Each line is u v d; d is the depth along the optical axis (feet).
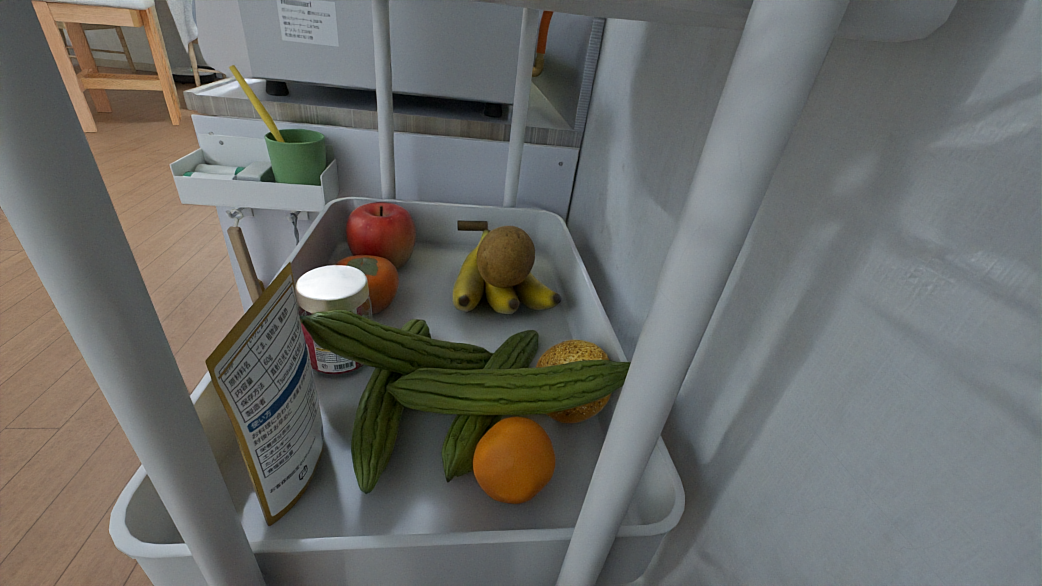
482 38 1.912
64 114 0.310
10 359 3.074
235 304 3.869
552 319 1.687
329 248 1.837
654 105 1.370
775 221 0.826
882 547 0.598
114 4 6.590
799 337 0.757
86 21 6.553
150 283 3.984
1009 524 0.465
